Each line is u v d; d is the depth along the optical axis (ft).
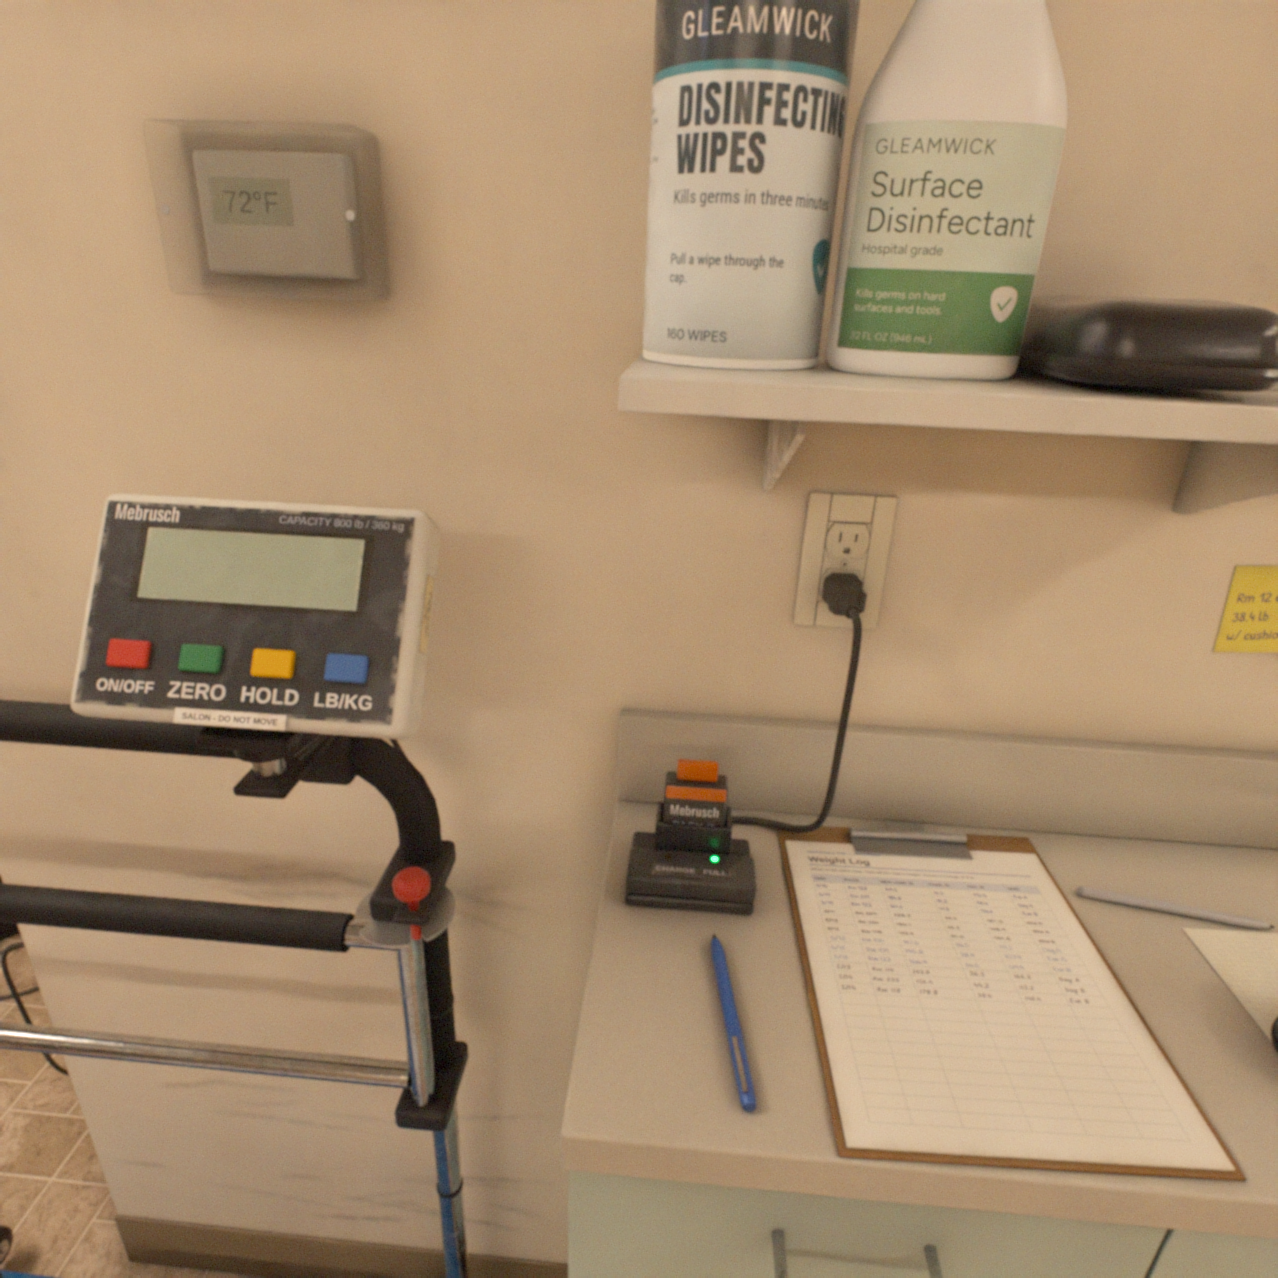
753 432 2.115
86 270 2.080
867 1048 1.715
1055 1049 1.729
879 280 1.513
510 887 2.769
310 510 1.703
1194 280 1.902
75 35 1.876
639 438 2.143
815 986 1.863
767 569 2.258
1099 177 1.836
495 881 2.764
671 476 2.176
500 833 2.683
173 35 1.862
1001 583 2.224
